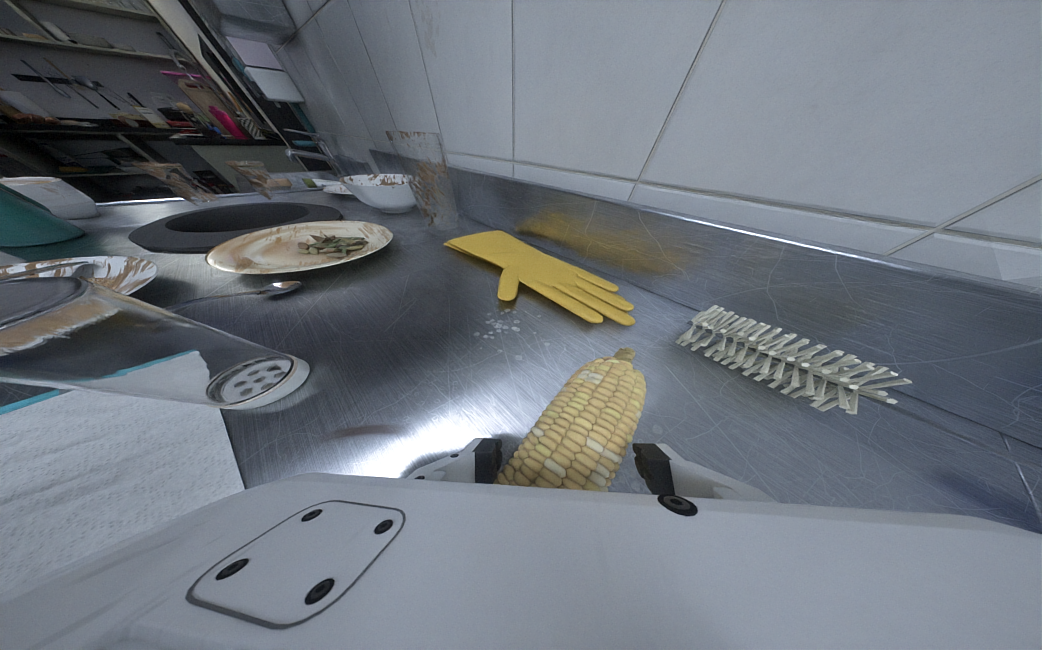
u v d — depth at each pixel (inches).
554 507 1.97
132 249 11.01
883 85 4.20
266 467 4.38
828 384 5.78
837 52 4.30
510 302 8.91
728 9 4.78
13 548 3.40
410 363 6.43
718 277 7.66
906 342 5.64
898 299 5.29
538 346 7.15
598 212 9.21
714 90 5.59
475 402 5.60
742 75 5.18
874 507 4.29
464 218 16.92
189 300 7.59
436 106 12.65
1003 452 4.28
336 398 5.53
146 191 94.92
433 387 5.87
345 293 8.92
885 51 4.01
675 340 7.62
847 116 4.63
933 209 4.64
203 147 55.54
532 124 9.43
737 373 6.64
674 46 5.58
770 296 6.99
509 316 8.24
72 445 4.47
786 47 4.61
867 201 5.11
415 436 4.93
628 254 9.50
